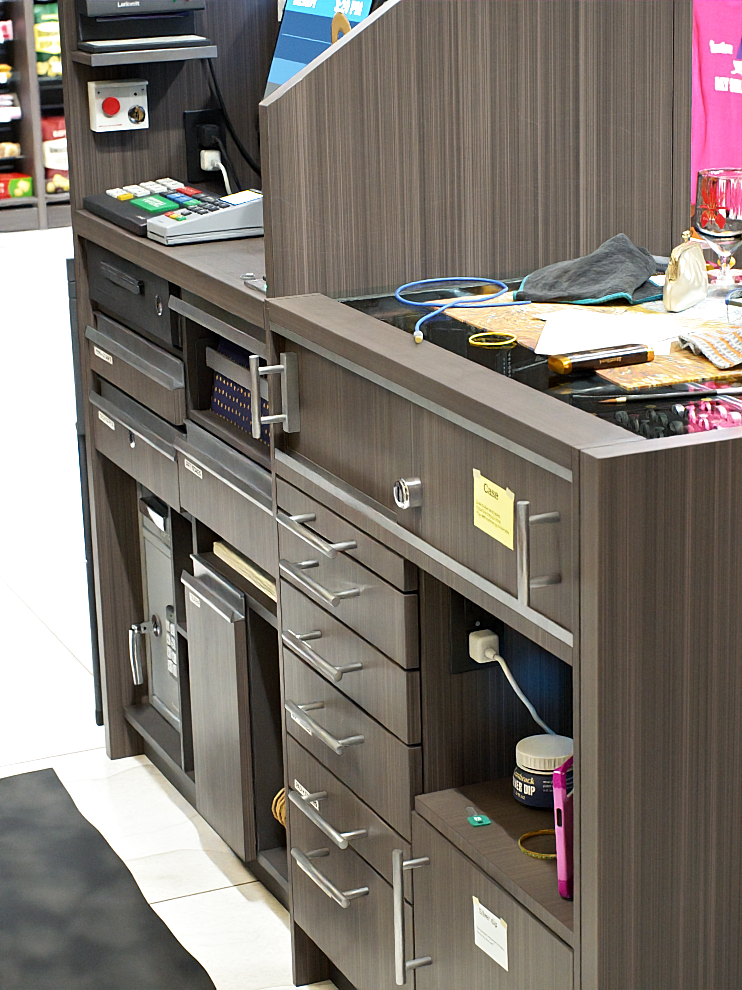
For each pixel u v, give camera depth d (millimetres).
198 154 3767
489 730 2727
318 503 2862
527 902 2459
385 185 2965
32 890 3498
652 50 3071
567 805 2418
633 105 3080
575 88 3040
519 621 2377
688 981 2372
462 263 3037
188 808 3781
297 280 2949
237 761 3364
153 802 3808
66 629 4636
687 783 2309
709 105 5723
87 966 3261
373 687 2774
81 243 3731
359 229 2966
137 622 3936
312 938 3102
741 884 2368
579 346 2610
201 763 3526
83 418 3852
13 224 9125
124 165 3728
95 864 3579
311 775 3017
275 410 2964
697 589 2256
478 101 2988
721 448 2226
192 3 3617
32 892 3491
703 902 2354
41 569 5013
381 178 2961
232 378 3292
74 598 4819
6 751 4035
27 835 3688
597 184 3088
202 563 3428
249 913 3413
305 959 3187
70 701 4256
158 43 3590
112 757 3980
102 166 3713
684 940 2357
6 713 4208
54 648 4531
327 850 2995
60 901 3460
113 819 3748
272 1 3759
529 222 3061
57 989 3199
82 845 3647
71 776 3922
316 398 2870
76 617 4704
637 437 2240
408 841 2751
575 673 2277
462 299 2883
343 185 2942
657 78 3085
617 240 2905
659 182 3125
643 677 2256
